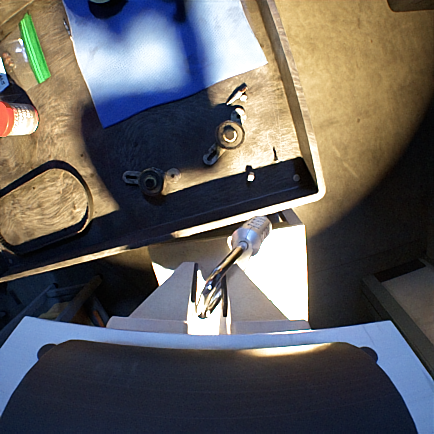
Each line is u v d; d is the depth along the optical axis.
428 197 1.201
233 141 0.443
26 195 0.539
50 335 0.056
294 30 1.014
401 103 1.080
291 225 0.641
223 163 0.491
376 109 1.106
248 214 0.454
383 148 1.168
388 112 1.104
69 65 0.436
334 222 1.319
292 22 1.001
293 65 0.365
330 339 0.060
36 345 0.052
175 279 0.118
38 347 0.052
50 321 0.061
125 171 0.507
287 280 0.684
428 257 1.273
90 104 0.463
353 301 1.487
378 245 1.349
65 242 0.575
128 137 0.483
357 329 0.063
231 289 0.111
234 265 0.134
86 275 1.540
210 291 0.108
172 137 0.479
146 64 0.432
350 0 0.931
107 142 0.488
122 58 0.429
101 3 0.374
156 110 0.463
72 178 0.518
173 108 0.460
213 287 0.109
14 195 0.542
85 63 0.432
